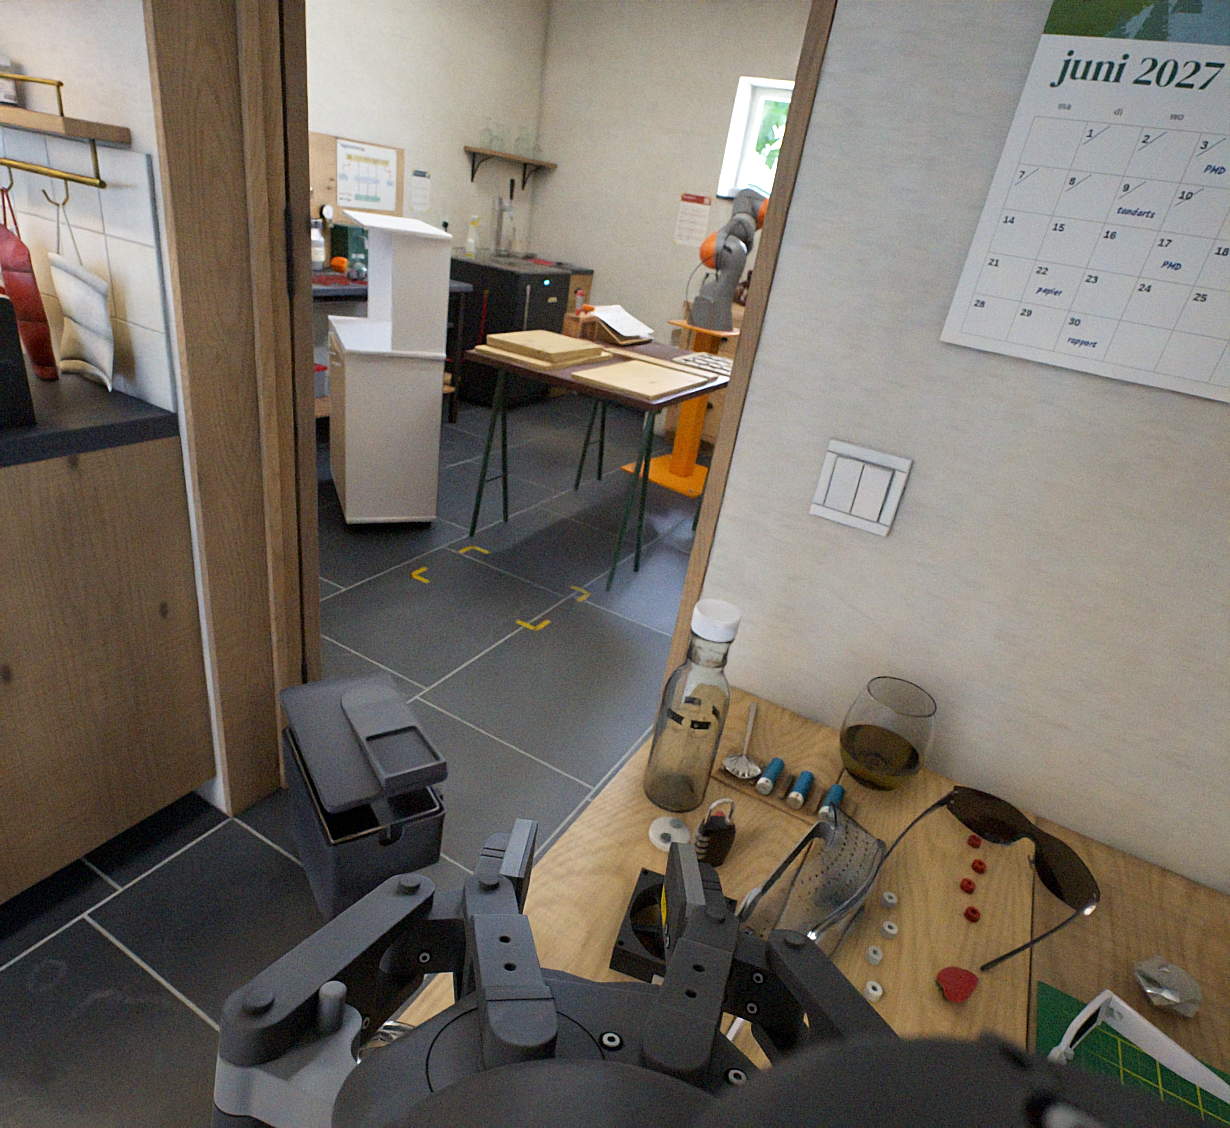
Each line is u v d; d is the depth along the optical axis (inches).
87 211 47.94
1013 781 31.50
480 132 185.65
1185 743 27.88
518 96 192.90
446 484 144.68
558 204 208.07
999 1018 22.50
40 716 49.73
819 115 26.94
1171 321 23.84
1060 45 22.96
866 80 25.91
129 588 52.16
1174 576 26.32
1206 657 26.66
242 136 46.66
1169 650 27.14
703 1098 3.87
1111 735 29.04
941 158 25.61
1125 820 29.83
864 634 32.56
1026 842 29.62
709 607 25.66
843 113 26.56
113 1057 48.03
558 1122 3.52
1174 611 26.67
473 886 7.24
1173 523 25.83
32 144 48.43
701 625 25.18
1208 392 23.98
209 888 59.81
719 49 176.03
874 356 28.71
